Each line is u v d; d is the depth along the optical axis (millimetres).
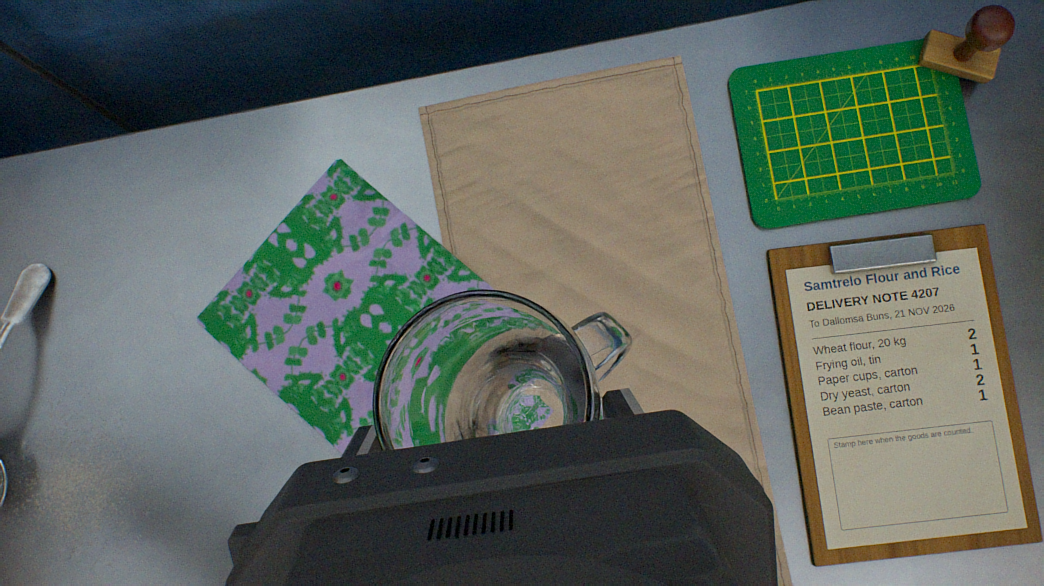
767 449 642
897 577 627
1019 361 643
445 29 855
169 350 670
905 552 625
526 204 672
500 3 811
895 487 630
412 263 670
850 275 652
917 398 638
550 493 173
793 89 674
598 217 669
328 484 185
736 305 657
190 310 674
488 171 677
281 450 657
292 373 662
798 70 676
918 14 681
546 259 666
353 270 671
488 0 796
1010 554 626
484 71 689
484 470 181
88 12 718
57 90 822
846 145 666
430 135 683
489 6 809
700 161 672
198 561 649
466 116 684
